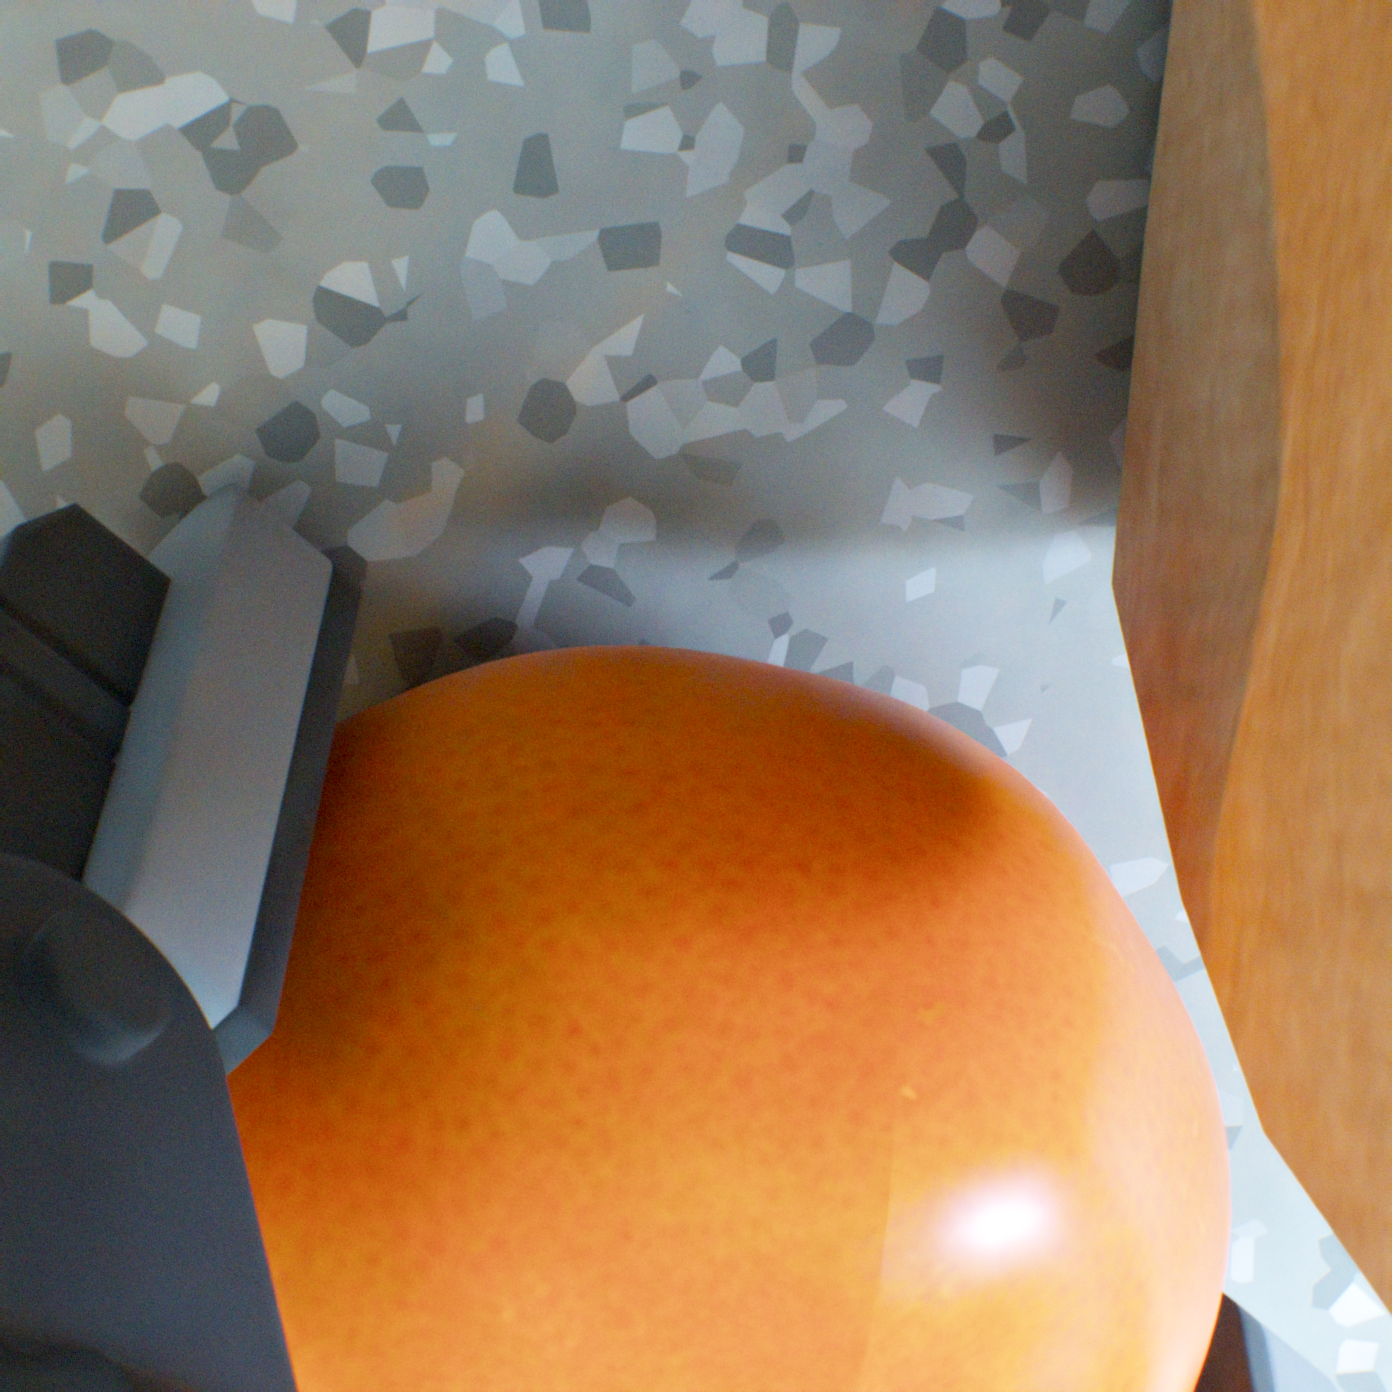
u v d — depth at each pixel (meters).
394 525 0.172
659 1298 0.148
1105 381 0.174
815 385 0.172
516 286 0.168
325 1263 0.149
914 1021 0.150
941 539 0.176
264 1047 0.151
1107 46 0.167
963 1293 0.150
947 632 0.178
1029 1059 0.152
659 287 0.169
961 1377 0.152
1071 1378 0.154
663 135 0.166
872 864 0.153
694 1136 0.147
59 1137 0.118
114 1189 0.119
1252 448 0.150
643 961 0.148
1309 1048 0.135
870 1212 0.148
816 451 0.173
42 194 0.163
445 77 0.163
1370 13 0.135
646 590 0.175
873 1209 0.148
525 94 0.164
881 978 0.150
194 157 0.163
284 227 0.165
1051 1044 0.153
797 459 0.173
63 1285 0.114
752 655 0.178
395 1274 0.148
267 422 0.169
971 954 0.152
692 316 0.170
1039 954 0.155
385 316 0.168
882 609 0.177
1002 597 0.178
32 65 0.160
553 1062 0.147
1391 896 0.128
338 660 0.157
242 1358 0.118
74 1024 0.122
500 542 0.173
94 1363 0.106
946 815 0.157
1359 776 0.130
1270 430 0.149
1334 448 0.136
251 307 0.167
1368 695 0.130
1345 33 0.138
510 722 0.156
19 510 0.169
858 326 0.171
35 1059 0.120
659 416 0.172
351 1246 0.148
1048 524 0.177
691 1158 0.147
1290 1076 0.137
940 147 0.168
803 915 0.151
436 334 0.168
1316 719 0.135
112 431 0.168
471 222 0.166
